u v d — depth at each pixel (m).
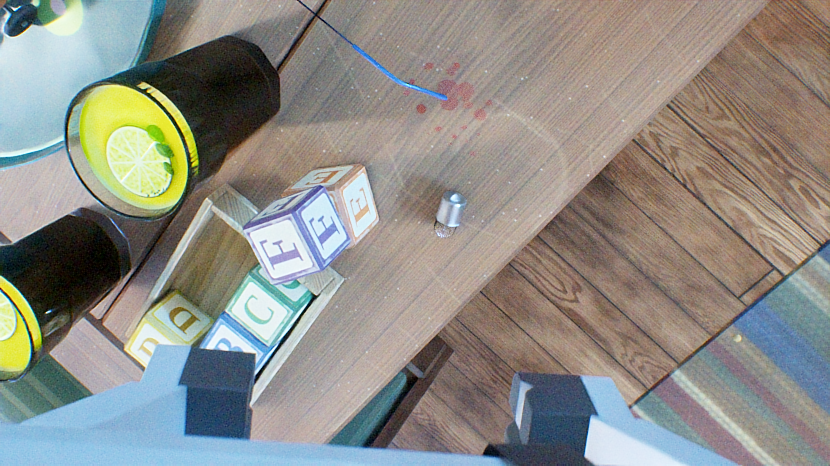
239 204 0.781
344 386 0.827
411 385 1.436
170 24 0.755
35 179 0.859
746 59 1.381
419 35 0.689
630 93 0.653
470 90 0.691
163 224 0.830
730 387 1.569
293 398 0.851
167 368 0.158
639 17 0.633
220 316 0.780
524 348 1.678
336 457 0.118
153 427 0.148
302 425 0.859
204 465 0.113
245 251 0.802
